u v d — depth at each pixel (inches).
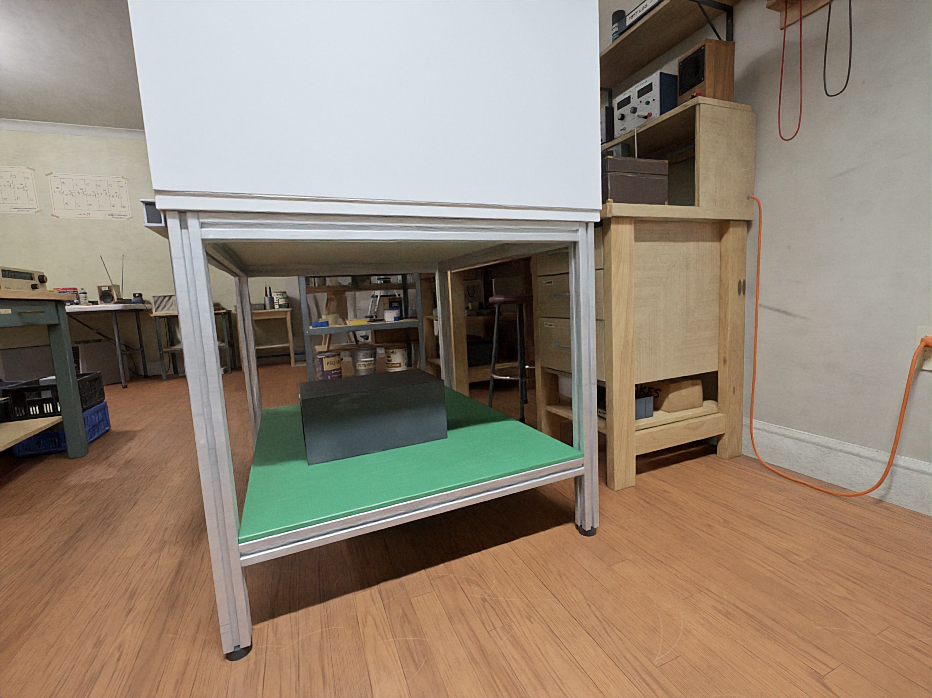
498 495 38.49
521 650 30.10
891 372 46.27
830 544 40.18
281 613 34.98
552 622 32.50
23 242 152.76
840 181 48.91
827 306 51.24
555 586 36.45
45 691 28.84
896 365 45.82
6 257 151.34
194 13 25.88
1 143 148.34
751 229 58.74
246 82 27.29
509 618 33.14
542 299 64.13
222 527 29.79
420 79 31.86
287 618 34.39
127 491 60.69
